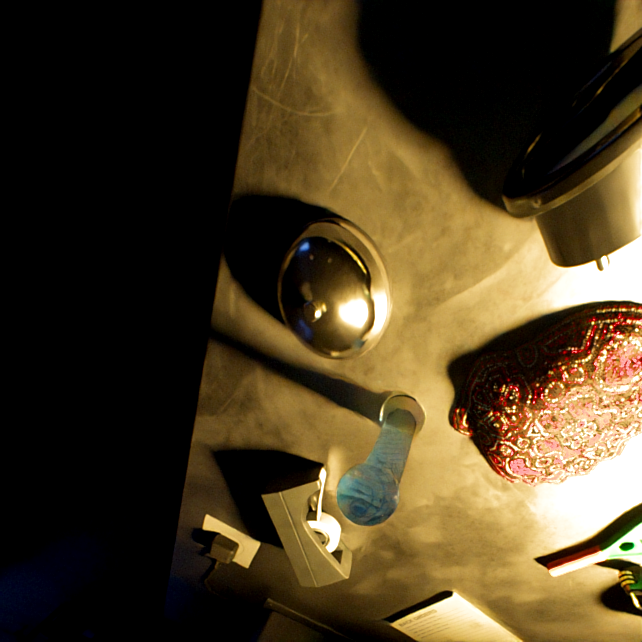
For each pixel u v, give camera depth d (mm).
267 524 457
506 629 522
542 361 231
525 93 168
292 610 621
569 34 154
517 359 242
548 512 348
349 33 165
